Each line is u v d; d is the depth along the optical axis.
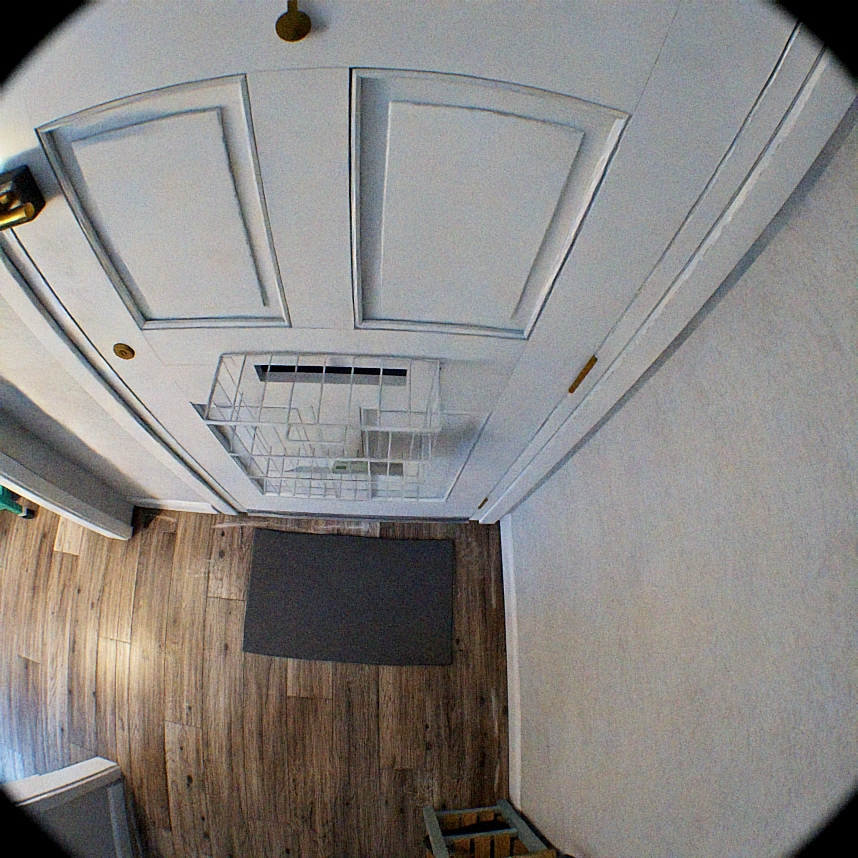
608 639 0.760
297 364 0.608
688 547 0.561
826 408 0.325
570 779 0.787
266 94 0.268
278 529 1.476
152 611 1.266
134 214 0.363
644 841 0.458
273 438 0.917
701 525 0.537
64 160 0.275
